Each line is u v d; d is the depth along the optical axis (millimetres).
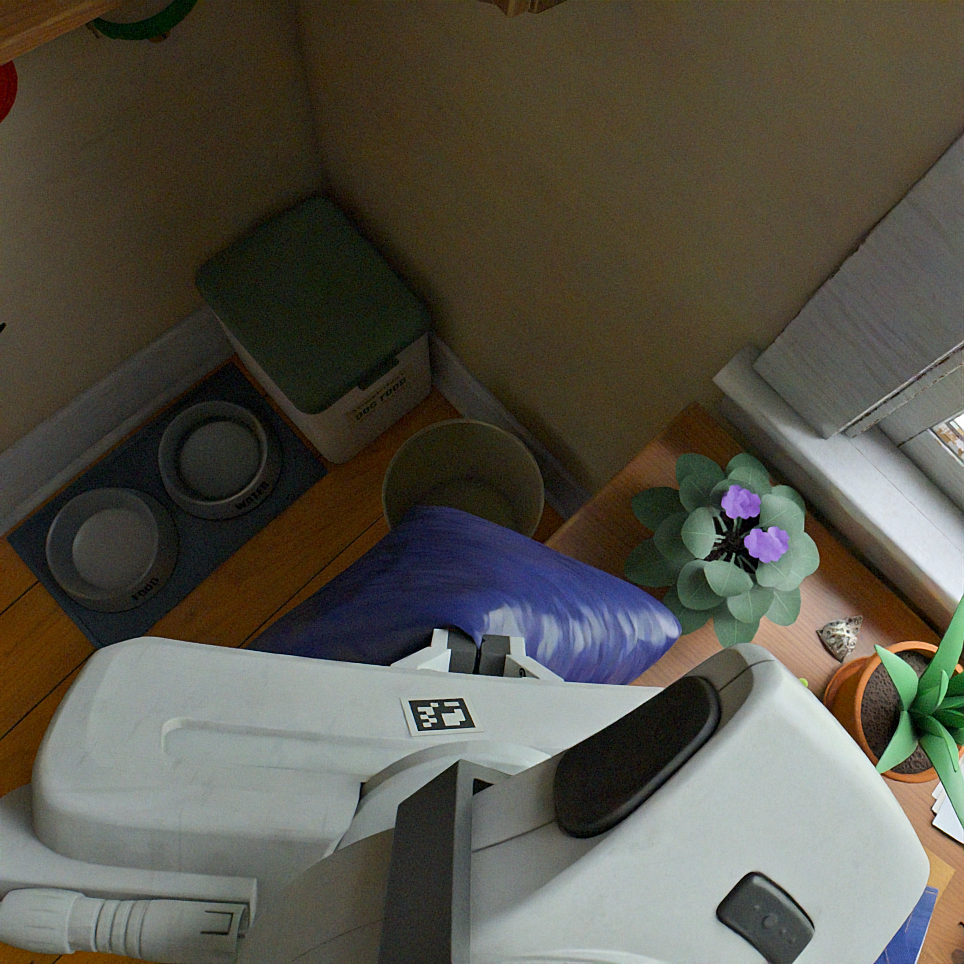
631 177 646
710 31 494
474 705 190
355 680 180
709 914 110
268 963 88
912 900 141
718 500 630
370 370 1030
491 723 185
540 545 401
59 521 918
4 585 883
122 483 1023
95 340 887
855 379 623
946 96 433
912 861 141
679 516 623
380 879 100
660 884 106
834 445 714
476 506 1321
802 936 120
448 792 109
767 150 538
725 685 126
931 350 551
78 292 802
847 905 129
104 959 794
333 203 1062
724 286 674
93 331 872
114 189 751
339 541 1185
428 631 243
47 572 923
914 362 570
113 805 110
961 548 745
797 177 539
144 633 976
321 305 1010
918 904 690
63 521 926
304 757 149
